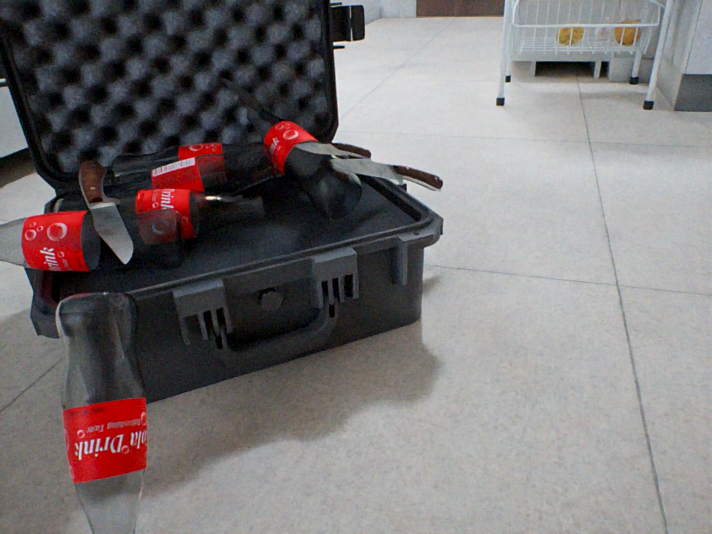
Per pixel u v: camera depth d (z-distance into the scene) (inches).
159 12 27.26
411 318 25.90
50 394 23.04
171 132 29.47
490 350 24.29
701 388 21.72
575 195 38.48
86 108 27.77
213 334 20.74
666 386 21.90
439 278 29.70
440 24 123.38
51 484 19.06
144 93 28.85
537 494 17.89
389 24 127.37
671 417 20.49
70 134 28.22
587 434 19.96
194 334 21.53
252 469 19.24
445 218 36.16
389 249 23.49
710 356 23.33
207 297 19.84
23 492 18.82
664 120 52.96
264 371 23.72
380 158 46.96
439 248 32.63
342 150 26.93
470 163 44.95
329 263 21.31
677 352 23.64
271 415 21.45
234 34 28.95
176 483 18.87
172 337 21.20
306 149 22.86
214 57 29.19
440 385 22.50
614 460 18.92
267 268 20.94
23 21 25.25
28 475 19.43
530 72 72.05
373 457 19.47
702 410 20.72
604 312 26.38
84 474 15.52
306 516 17.55
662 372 22.60
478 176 42.38
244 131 31.22
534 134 50.90
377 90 69.27
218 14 28.01
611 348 24.06
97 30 26.31
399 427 20.63
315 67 31.21
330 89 32.02
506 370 23.11
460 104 61.51
